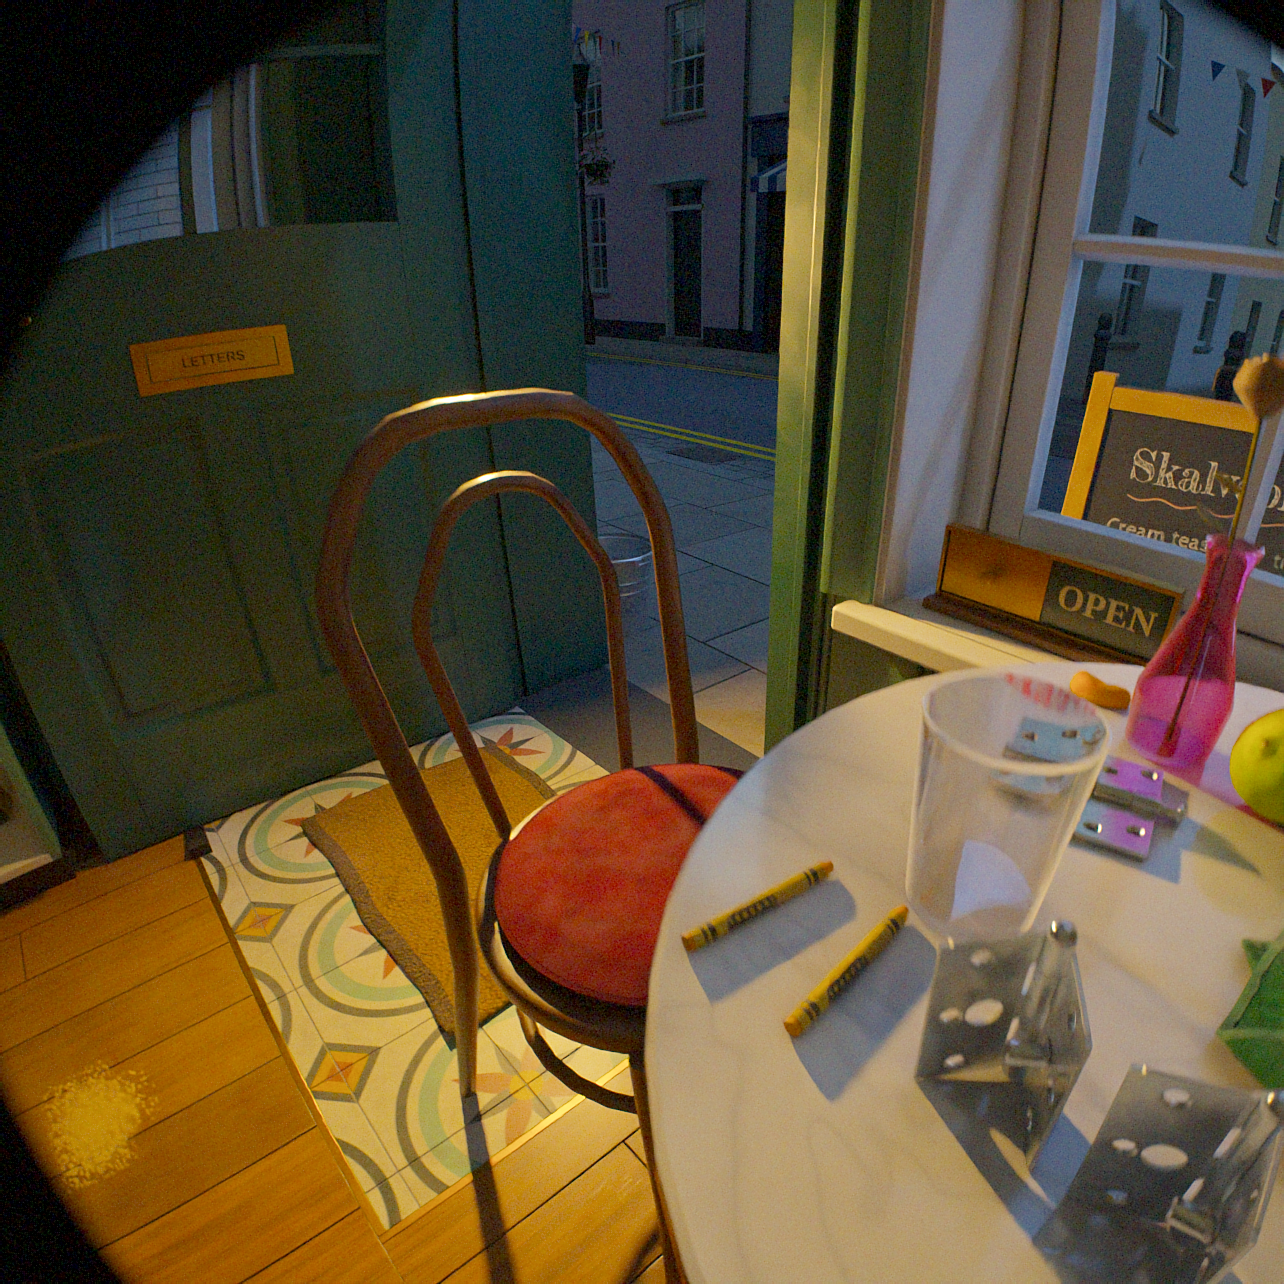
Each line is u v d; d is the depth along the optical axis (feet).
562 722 6.080
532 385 5.363
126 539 3.814
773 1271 0.674
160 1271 2.405
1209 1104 0.592
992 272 2.744
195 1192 2.736
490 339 4.956
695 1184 0.746
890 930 1.032
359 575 4.892
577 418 2.414
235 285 3.664
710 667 7.026
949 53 2.109
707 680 6.801
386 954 3.956
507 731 5.933
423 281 4.365
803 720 3.708
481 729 5.944
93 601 3.804
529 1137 3.133
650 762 5.633
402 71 3.701
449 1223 2.785
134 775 4.305
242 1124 3.038
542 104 4.505
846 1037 0.909
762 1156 0.776
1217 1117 0.597
